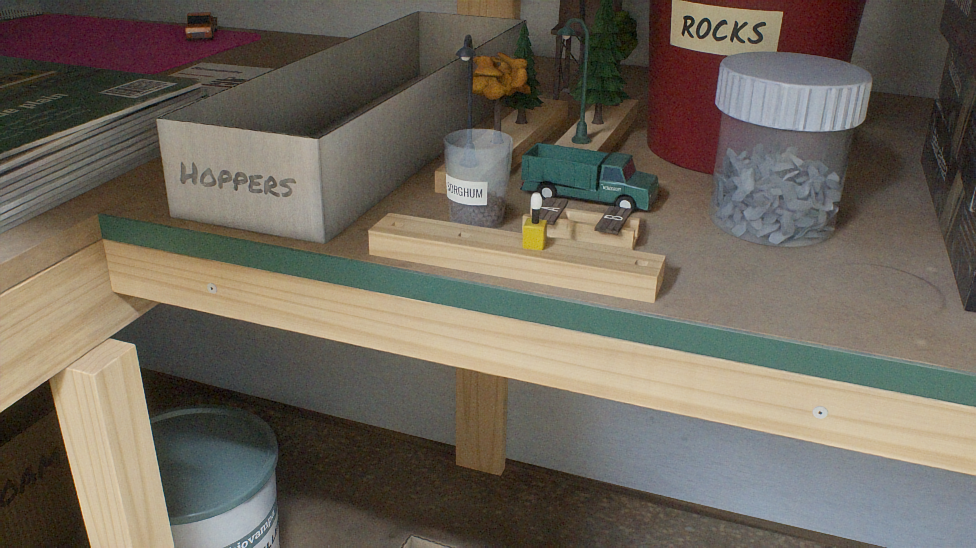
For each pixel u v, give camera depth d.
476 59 0.588
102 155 0.556
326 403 1.244
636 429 1.081
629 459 1.103
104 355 0.529
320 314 0.490
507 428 1.150
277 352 1.236
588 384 0.447
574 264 0.436
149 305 0.577
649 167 0.607
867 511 1.017
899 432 0.399
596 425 1.099
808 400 0.409
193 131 0.482
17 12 1.049
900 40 0.803
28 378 0.488
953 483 0.964
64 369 0.518
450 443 1.194
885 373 0.390
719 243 0.495
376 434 1.231
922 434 0.396
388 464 1.179
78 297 0.515
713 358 0.417
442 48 0.797
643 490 1.115
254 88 0.569
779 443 1.020
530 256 0.443
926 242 0.502
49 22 1.032
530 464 1.159
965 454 0.392
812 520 1.047
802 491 1.036
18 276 0.470
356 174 0.503
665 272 0.461
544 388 1.103
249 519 0.861
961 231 0.460
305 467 1.170
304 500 1.111
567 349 0.443
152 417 0.943
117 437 0.540
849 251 0.489
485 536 1.060
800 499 1.041
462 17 0.778
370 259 0.469
